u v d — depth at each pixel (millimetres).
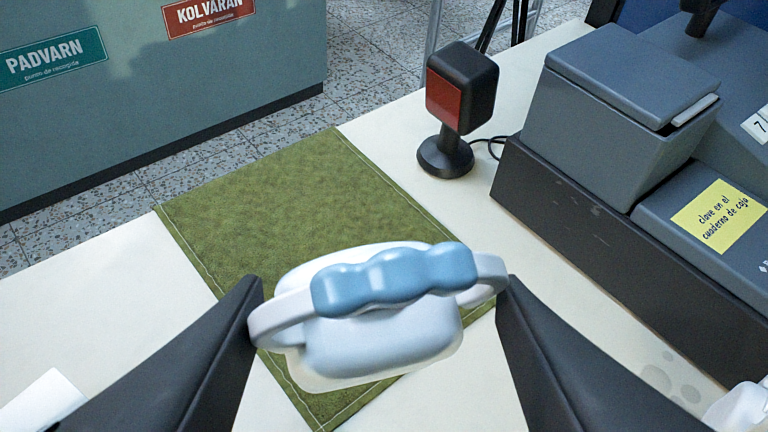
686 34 623
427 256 102
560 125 537
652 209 505
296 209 632
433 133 743
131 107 1715
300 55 2027
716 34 627
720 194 524
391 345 137
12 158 1573
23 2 1350
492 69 585
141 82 1684
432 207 653
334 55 2454
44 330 517
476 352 530
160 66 1692
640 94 476
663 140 459
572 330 112
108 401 90
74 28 1463
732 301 470
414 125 752
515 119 775
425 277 100
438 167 676
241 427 469
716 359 508
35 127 1560
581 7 2900
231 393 112
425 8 2787
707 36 623
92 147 1714
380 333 137
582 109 508
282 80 2046
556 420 94
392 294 97
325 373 139
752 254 477
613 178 515
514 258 610
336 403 485
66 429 83
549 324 115
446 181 684
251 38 1843
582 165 537
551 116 540
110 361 501
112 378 491
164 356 103
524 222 633
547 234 612
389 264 99
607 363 100
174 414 88
